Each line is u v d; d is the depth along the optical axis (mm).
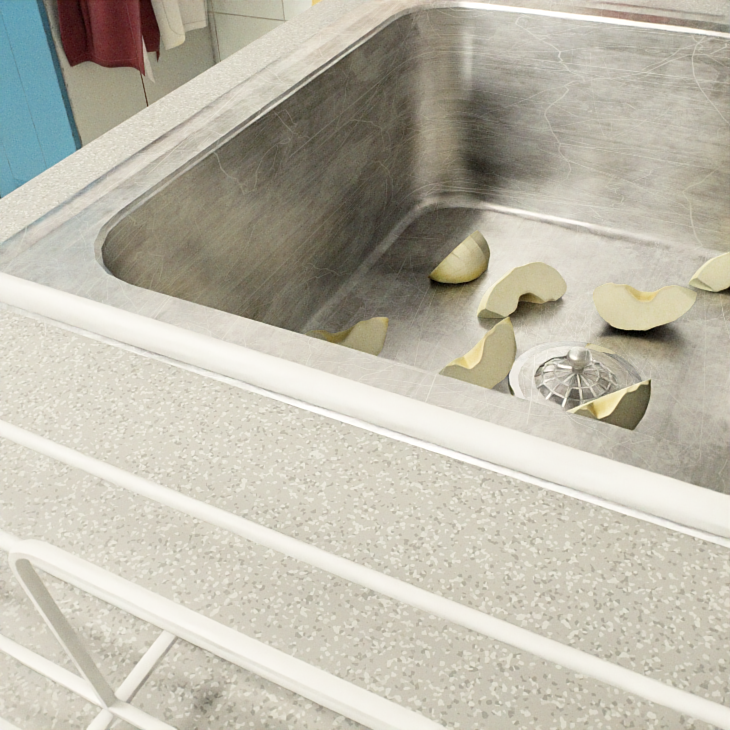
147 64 1771
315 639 253
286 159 576
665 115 657
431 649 249
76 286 399
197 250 513
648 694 156
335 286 674
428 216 766
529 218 754
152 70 1922
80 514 295
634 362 600
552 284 657
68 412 335
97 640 256
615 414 532
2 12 1650
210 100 563
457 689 239
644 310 618
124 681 223
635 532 277
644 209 705
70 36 1669
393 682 241
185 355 162
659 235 711
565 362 589
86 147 519
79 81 1738
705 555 269
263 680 244
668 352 607
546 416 317
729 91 626
